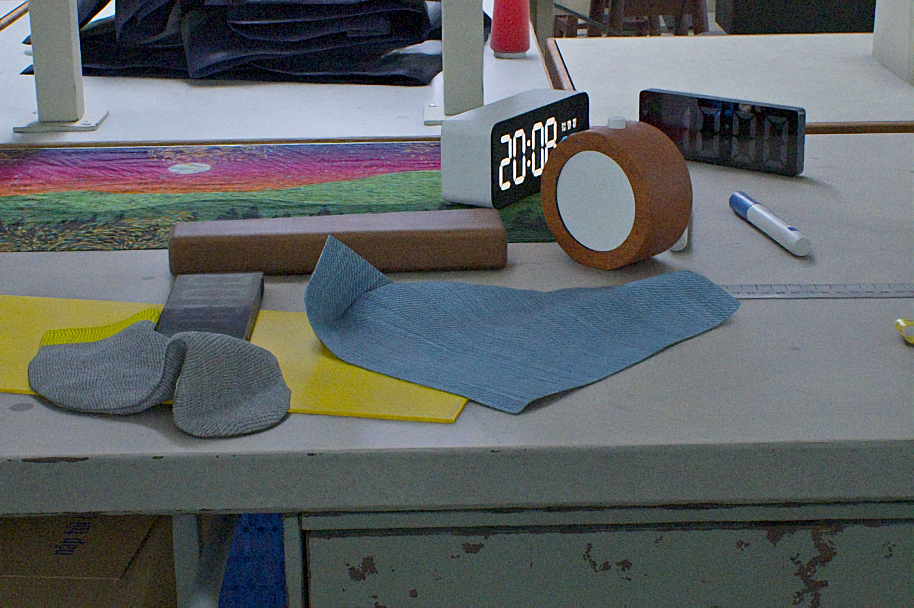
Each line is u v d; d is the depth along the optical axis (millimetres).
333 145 1712
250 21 2003
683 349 1138
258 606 2460
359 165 1631
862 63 2088
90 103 1930
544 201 1331
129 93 1980
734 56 2146
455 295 1182
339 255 1179
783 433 1001
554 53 2184
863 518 1062
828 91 1932
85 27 2289
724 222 1428
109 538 1268
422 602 1071
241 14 2037
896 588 1073
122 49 2202
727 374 1093
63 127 1793
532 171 1511
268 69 2025
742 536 1061
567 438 998
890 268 1301
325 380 1087
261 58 2014
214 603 1004
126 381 1063
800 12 3132
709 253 1345
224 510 1054
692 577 1069
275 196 1526
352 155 1670
